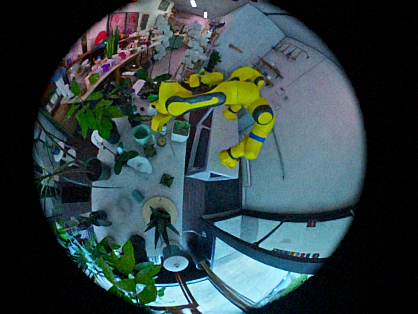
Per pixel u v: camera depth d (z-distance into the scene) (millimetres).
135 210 507
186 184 1450
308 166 762
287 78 971
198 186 1519
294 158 995
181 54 2969
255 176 1653
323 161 544
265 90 1534
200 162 1386
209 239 946
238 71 527
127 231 415
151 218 445
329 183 400
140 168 601
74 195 404
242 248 503
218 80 606
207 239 983
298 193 818
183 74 2000
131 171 583
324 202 390
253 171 1723
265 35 717
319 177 569
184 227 1201
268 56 1217
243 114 1704
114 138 511
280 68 1042
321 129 575
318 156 627
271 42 836
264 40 874
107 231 331
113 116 424
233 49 1406
